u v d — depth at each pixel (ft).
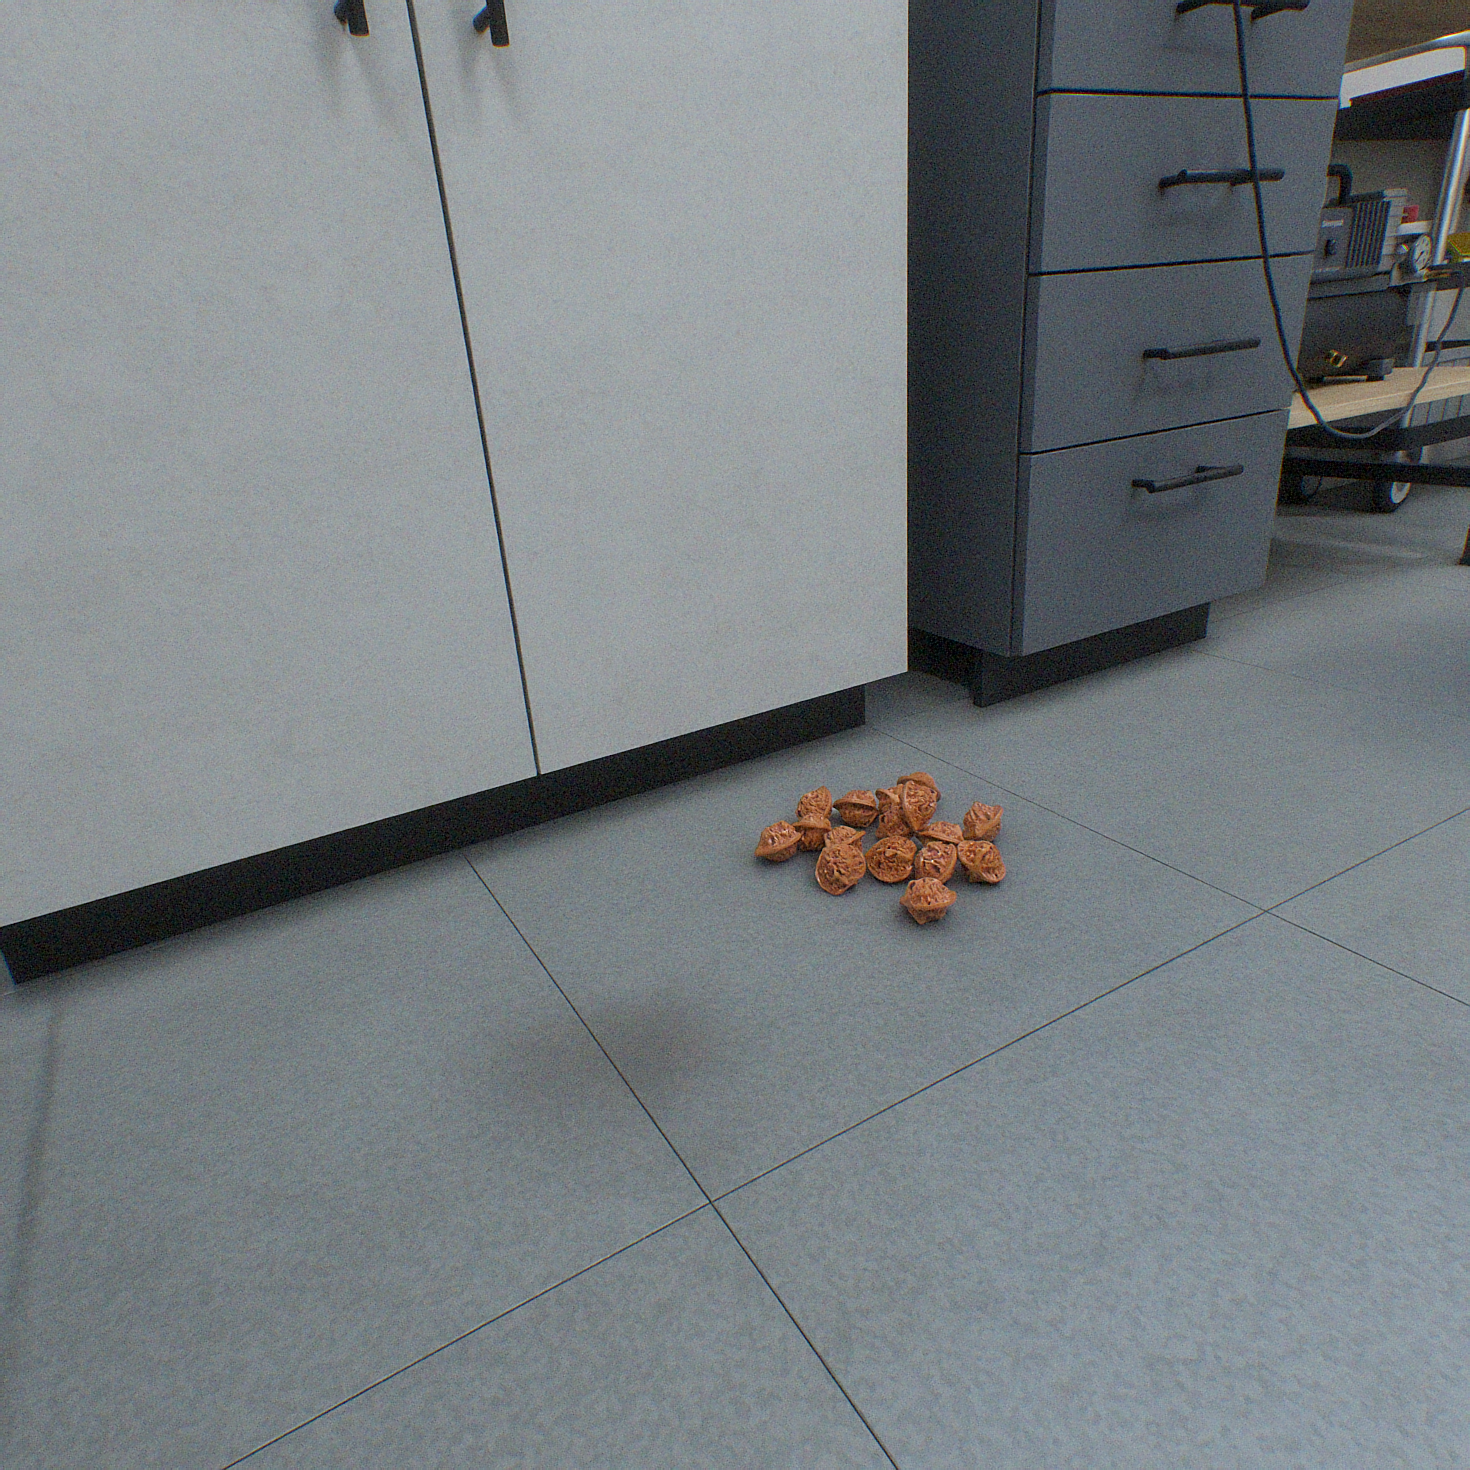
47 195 2.061
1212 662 4.294
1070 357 3.370
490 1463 1.447
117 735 2.405
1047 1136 1.923
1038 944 2.494
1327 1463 1.378
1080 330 3.357
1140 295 3.447
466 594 2.727
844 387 3.145
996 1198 1.799
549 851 3.132
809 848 2.990
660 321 2.778
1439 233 5.938
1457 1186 1.769
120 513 2.277
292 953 2.703
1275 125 3.528
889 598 3.494
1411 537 6.043
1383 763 3.292
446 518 2.640
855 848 2.795
